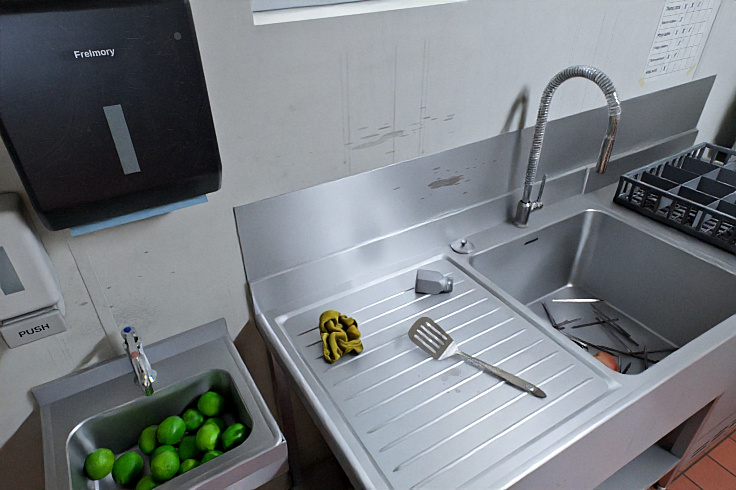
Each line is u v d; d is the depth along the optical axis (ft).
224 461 3.044
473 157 4.513
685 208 5.291
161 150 2.629
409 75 3.735
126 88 2.406
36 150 2.338
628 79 5.189
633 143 5.815
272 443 3.135
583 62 4.696
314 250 4.052
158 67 2.434
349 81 3.494
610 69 4.956
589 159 5.503
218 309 3.848
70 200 2.517
